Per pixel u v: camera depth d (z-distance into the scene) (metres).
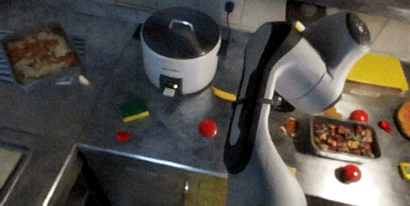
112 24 1.447
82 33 1.392
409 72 1.376
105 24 1.443
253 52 0.457
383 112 1.264
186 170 1.048
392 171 1.099
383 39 1.286
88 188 1.388
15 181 0.939
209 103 1.213
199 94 1.236
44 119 1.102
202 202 1.306
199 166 1.045
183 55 1.052
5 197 0.906
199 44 1.087
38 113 1.115
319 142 1.088
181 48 1.066
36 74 1.166
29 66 1.188
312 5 0.968
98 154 1.102
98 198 1.527
